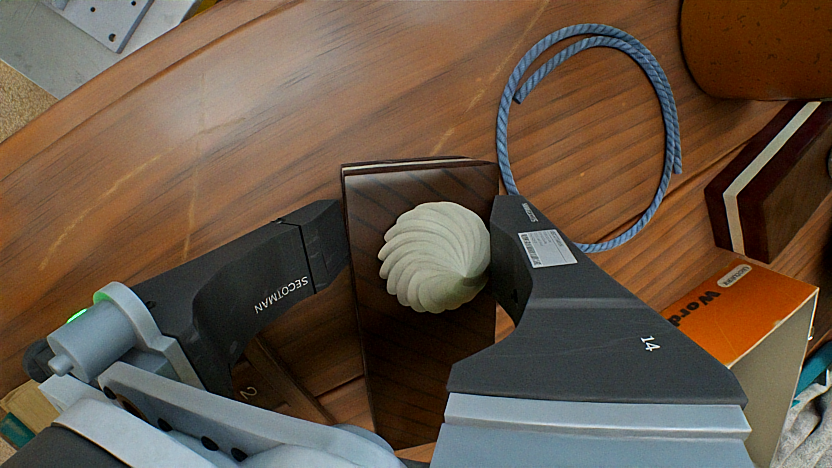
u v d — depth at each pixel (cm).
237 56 12.7
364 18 13.4
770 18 11.7
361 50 13.7
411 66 14.4
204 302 8.4
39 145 13.3
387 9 13.5
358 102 14.3
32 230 12.2
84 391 6.2
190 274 9.1
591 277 6.8
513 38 14.9
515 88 15.2
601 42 15.4
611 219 18.9
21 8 27.4
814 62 11.0
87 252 13.1
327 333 16.8
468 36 14.5
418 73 14.5
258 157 14.0
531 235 8.7
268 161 14.1
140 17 30.6
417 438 14.6
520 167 16.7
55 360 5.2
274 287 11.0
